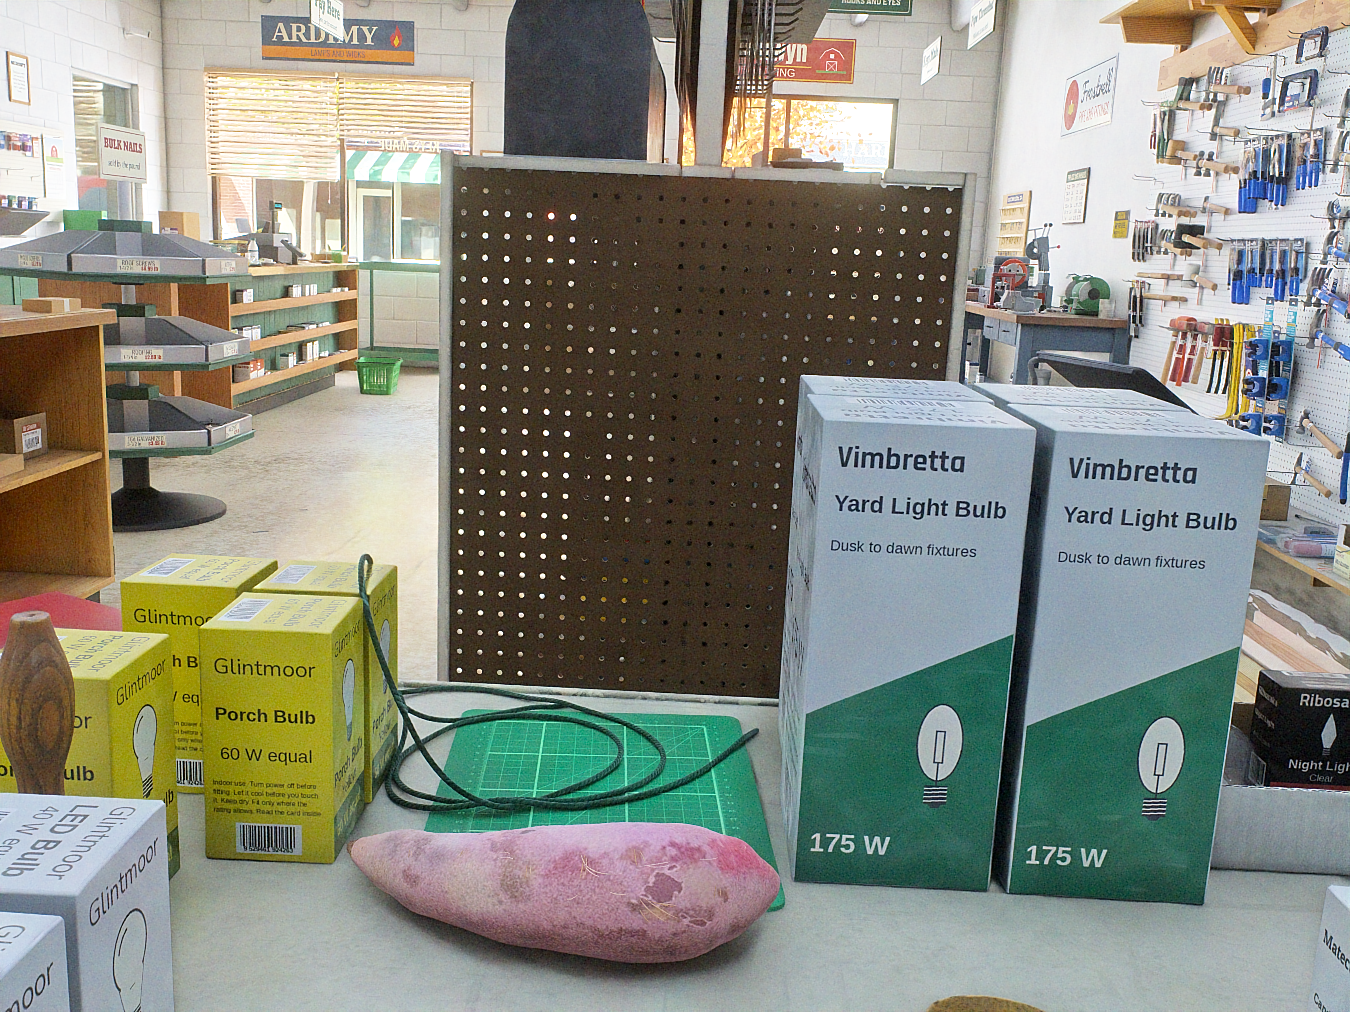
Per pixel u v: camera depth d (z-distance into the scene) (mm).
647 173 1453
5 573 3747
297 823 600
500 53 10605
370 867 564
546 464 1520
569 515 1532
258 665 584
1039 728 586
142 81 10341
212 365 4760
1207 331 5616
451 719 776
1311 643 3717
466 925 536
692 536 1533
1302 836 633
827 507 569
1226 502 562
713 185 1448
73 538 3738
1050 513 565
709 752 752
